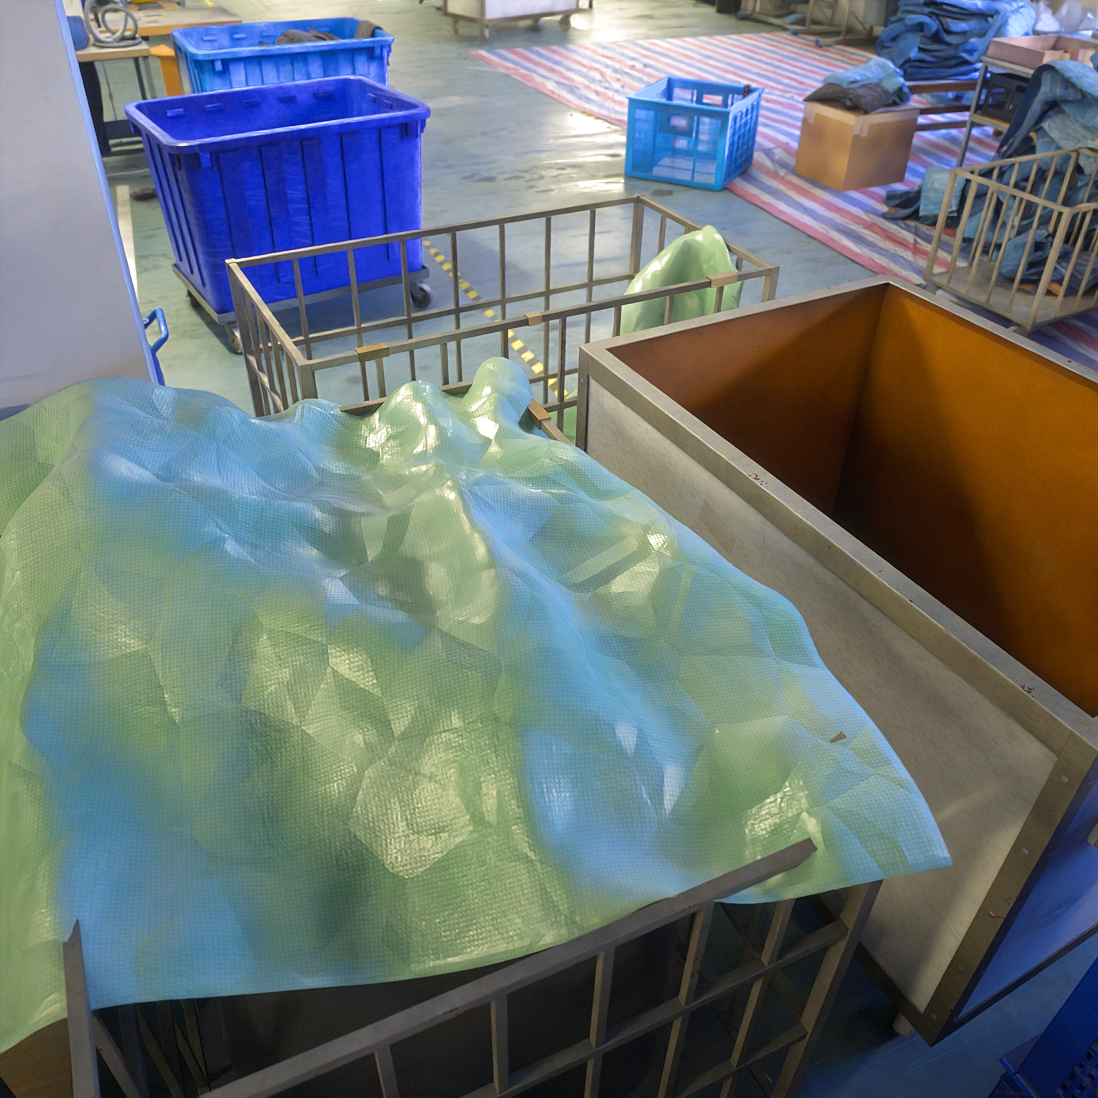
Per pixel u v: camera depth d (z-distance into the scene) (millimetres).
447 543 1203
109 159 5645
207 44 4865
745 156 5519
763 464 2242
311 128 3299
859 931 1106
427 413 1544
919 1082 1565
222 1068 1450
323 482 1416
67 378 1873
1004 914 1235
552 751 985
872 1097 1546
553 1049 1163
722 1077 1206
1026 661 2069
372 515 1284
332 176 3468
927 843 941
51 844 906
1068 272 3585
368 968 938
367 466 1490
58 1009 810
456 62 7941
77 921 861
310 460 1441
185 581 1104
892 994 1510
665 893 898
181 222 3498
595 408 1825
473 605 1092
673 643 1150
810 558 1384
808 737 1042
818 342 2103
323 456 1474
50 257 1737
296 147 3338
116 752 1019
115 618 1089
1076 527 1865
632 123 5282
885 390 2204
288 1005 1028
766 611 1180
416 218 3752
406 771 1016
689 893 894
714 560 1234
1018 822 1172
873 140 5203
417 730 1016
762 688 1108
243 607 1100
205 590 1102
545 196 5165
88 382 1372
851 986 1696
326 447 1521
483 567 1123
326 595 1104
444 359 1865
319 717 1056
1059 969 1723
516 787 960
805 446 2282
